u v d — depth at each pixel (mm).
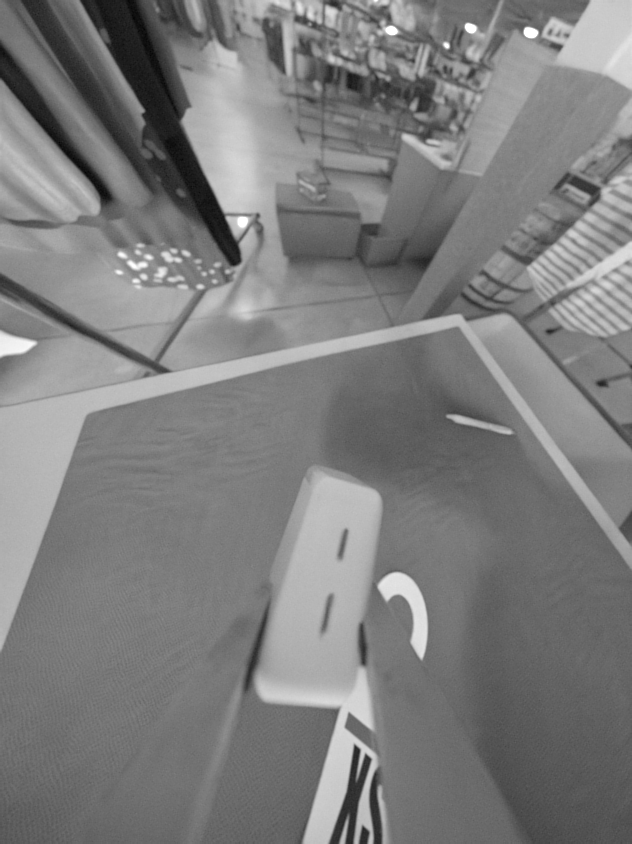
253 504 226
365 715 166
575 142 442
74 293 1086
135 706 151
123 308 1097
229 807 138
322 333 1288
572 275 776
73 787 132
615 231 663
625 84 380
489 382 401
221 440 254
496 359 898
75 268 1172
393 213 1850
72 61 310
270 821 138
